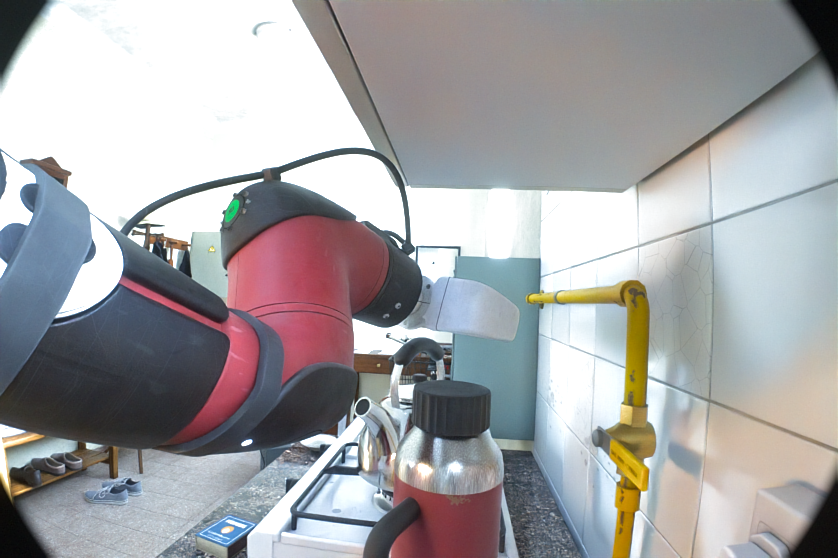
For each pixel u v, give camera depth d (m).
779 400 0.229
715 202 0.313
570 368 0.738
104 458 2.297
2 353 0.092
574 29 0.199
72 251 0.108
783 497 0.177
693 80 0.233
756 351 0.257
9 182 0.099
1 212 0.094
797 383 0.215
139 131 2.880
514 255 1.580
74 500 1.971
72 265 0.108
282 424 0.194
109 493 2.020
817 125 0.198
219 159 3.836
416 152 0.393
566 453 0.727
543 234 1.035
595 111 0.289
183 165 3.439
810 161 0.208
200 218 3.736
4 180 0.093
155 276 0.141
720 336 0.301
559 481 0.761
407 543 0.300
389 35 0.215
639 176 0.425
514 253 1.582
